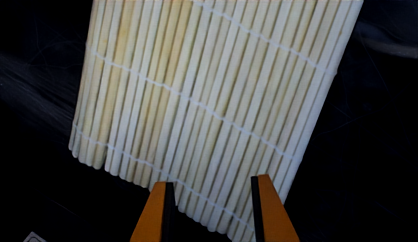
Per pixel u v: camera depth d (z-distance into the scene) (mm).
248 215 418
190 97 397
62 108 451
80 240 469
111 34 392
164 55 390
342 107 372
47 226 476
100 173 467
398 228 396
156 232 211
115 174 447
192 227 458
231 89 383
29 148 482
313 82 359
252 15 356
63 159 474
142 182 444
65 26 418
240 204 417
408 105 357
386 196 388
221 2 359
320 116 380
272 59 363
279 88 371
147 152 432
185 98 398
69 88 441
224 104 389
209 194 425
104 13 389
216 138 404
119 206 472
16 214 483
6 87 462
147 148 430
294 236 204
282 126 381
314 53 351
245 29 360
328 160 392
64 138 464
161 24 380
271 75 369
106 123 427
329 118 379
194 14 369
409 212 388
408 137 365
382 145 374
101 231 457
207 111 396
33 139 476
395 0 333
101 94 415
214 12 364
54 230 475
